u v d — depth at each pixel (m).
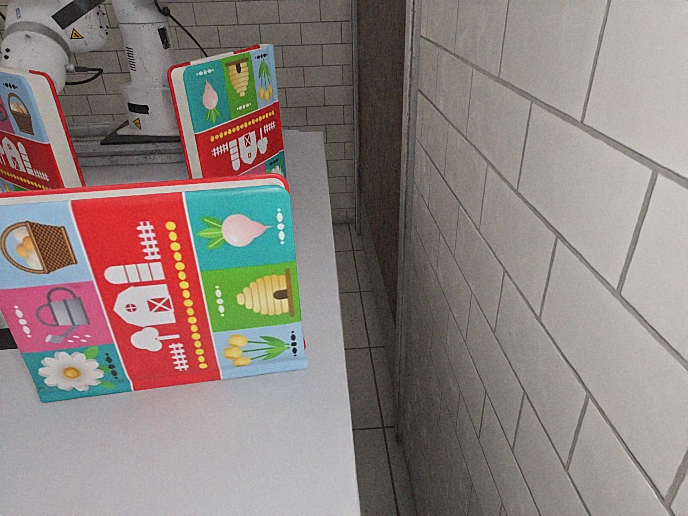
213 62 0.552
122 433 0.361
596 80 0.291
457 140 0.577
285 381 0.401
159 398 0.389
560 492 0.369
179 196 0.319
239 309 0.367
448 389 0.693
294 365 0.407
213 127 0.570
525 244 0.402
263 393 0.390
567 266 0.336
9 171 0.602
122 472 0.333
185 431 0.360
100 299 0.346
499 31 0.433
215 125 0.573
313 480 0.323
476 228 0.525
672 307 0.239
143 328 0.363
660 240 0.244
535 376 0.399
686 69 0.222
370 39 1.409
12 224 0.312
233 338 0.380
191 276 0.347
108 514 0.308
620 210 0.274
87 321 0.353
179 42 1.844
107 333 0.361
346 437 0.351
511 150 0.420
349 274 1.878
